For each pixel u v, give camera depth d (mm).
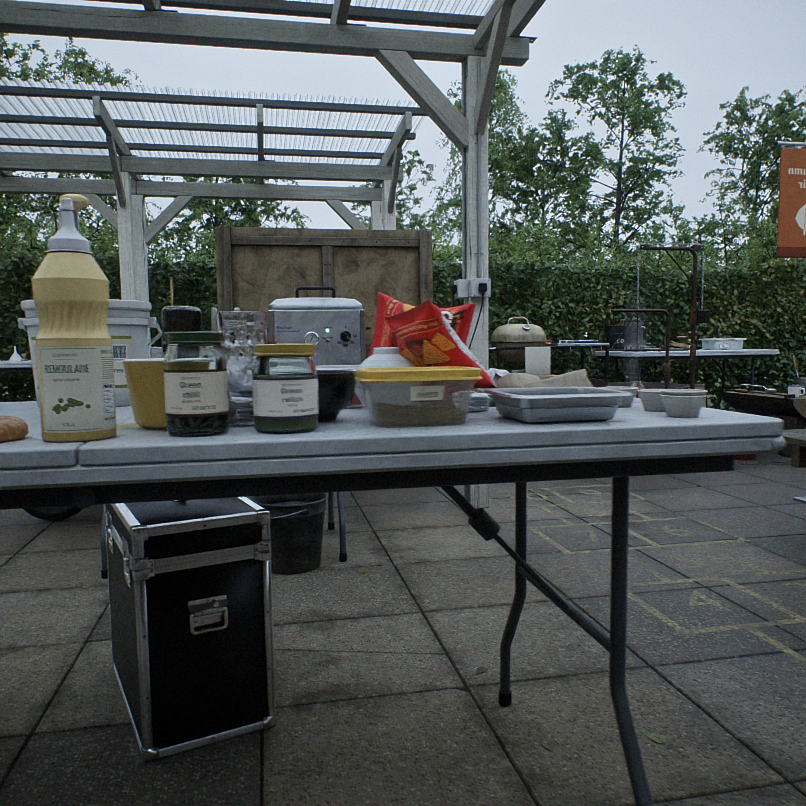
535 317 7606
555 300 7048
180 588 1462
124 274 5468
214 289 6441
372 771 1415
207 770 1425
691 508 3574
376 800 1325
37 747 1515
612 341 6831
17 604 2360
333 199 6364
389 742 1517
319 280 4169
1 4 2848
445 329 1037
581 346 6397
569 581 2515
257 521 1528
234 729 1540
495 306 6994
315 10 3260
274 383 869
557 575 2581
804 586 2432
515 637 2046
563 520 3365
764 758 1443
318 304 2660
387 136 5502
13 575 2658
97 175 21708
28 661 1930
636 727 1563
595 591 2412
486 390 1041
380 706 1668
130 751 1495
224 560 1500
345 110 4948
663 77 24485
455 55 3229
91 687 1779
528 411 944
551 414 951
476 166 3282
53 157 5298
